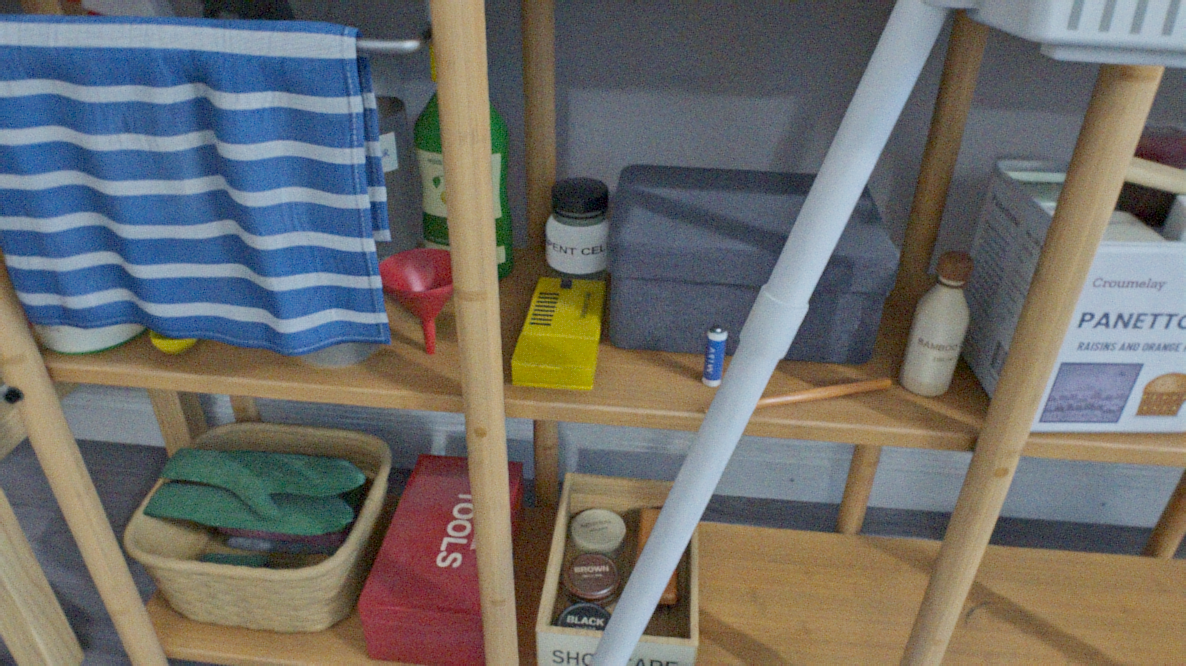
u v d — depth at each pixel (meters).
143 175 0.518
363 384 0.649
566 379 0.642
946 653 0.868
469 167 0.507
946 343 0.617
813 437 0.624
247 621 0.867
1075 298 0.512
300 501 0.880
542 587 0.936
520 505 0.986
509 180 0.951
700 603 0.920
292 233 0.528
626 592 0.597
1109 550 1.069
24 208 0.536
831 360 0.676
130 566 1.026
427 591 0.822
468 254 0.538
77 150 0.514
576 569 0.916
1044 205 0.586
